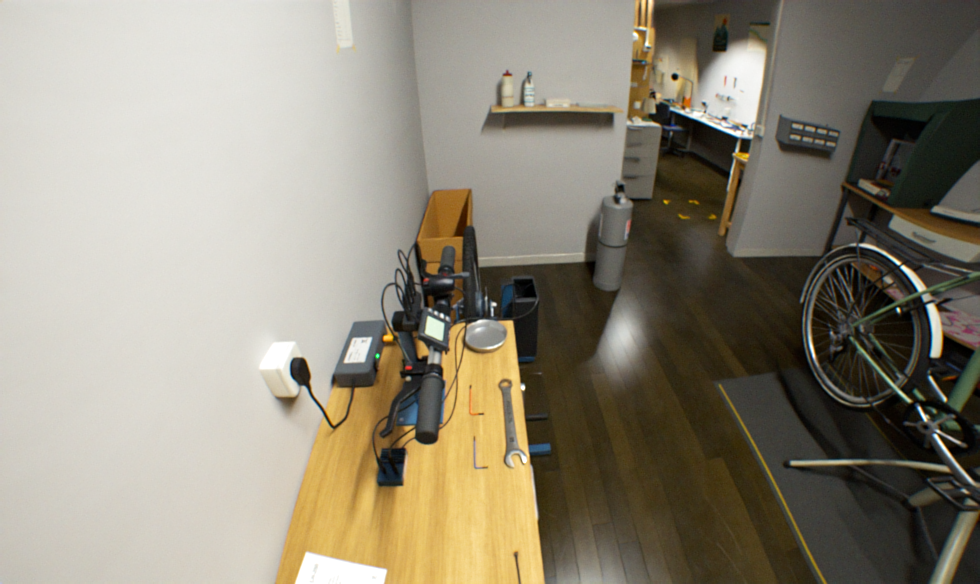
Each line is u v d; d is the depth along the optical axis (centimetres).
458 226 261.1
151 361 32.6
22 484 21.5
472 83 213.2
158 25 31.6
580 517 133.9
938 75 210.4
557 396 183.6
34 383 22.0
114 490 26.2
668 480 144.0
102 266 26.8
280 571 49.3
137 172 30.5
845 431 150.6
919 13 189.1
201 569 34.3
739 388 181.4
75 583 23.8
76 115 24.9
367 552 53.9
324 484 63.6
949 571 90.4
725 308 238.8
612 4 189.3
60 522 23.0
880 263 103.6
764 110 231.1
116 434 27.0
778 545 114.1
